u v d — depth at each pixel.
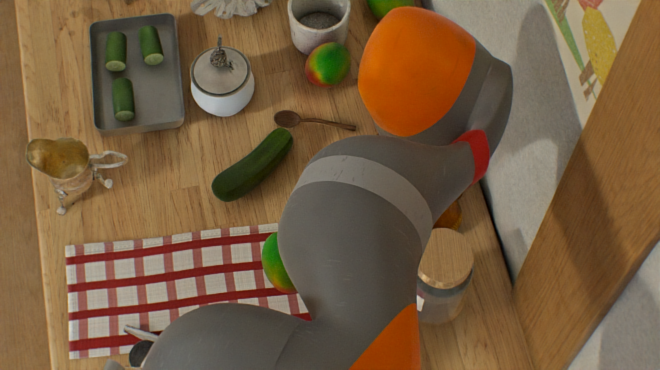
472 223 1.485
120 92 1.545
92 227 1.483
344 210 0.899
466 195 1.506
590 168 1.037
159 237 1.471
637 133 0.906
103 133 1.533
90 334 1.405
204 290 1.435
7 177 2.458
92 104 1.578
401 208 0.916
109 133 1.534
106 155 1.537
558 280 1.210
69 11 1.658
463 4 1.438
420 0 1.696
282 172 1.523
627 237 0.975
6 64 2.605
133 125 1.558
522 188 1.326
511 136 1.330
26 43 1.629
